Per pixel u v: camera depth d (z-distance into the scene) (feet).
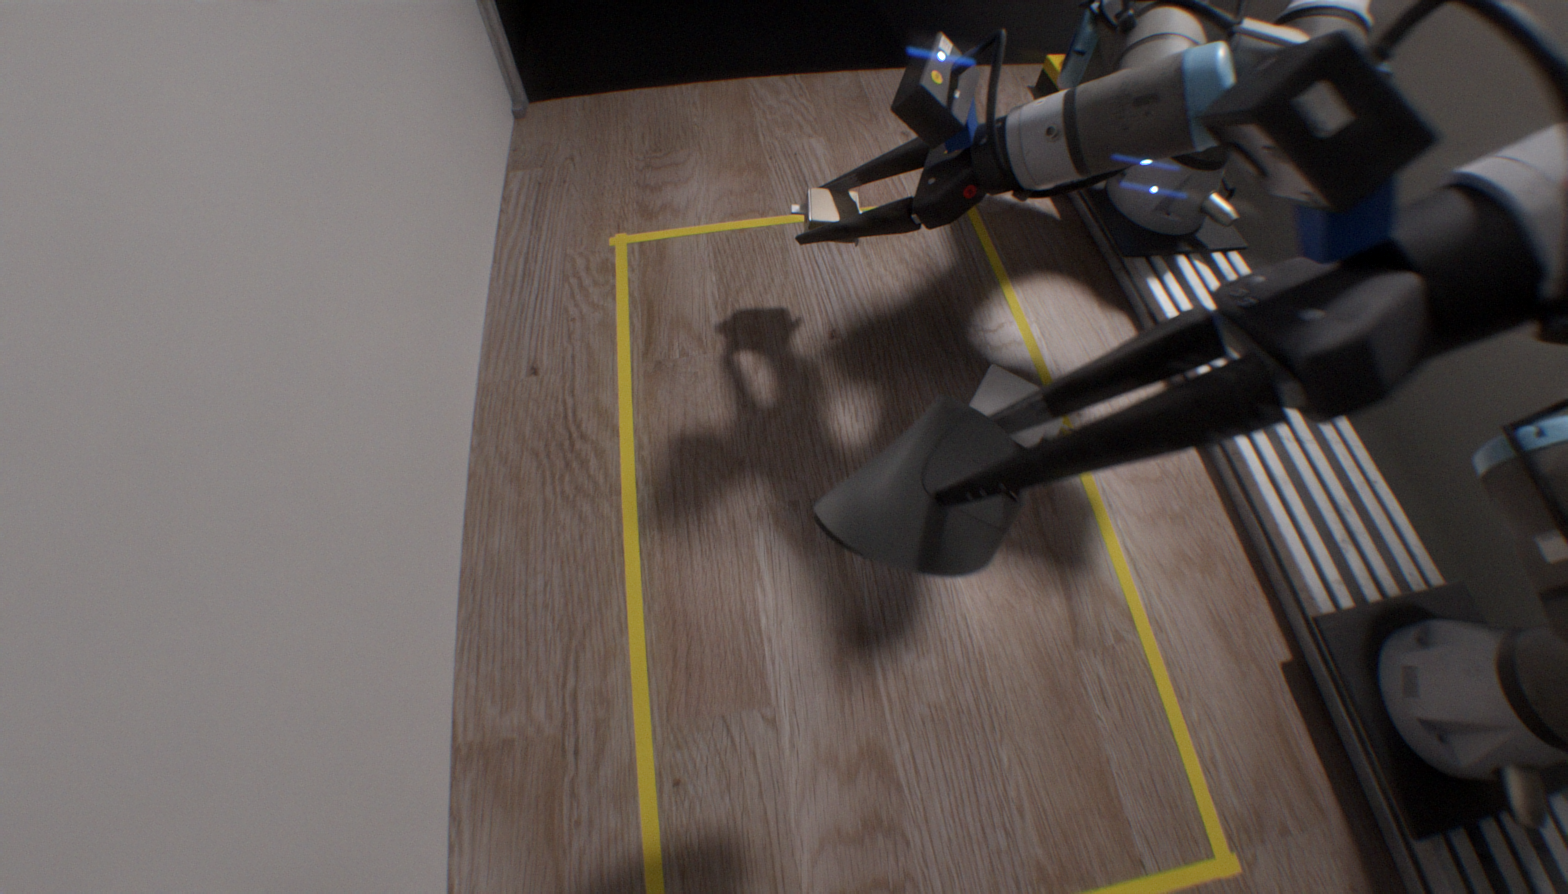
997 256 2.329
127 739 0.669
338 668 1.123
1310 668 1.568
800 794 1.471
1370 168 0.507
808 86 2.891
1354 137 0.503
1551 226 0.473
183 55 0.862
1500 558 2.058
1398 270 0.562
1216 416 0.633
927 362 2.089
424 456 1.621
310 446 1.135
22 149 0.610
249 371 0.984
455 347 1.913
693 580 1.739
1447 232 0.532
